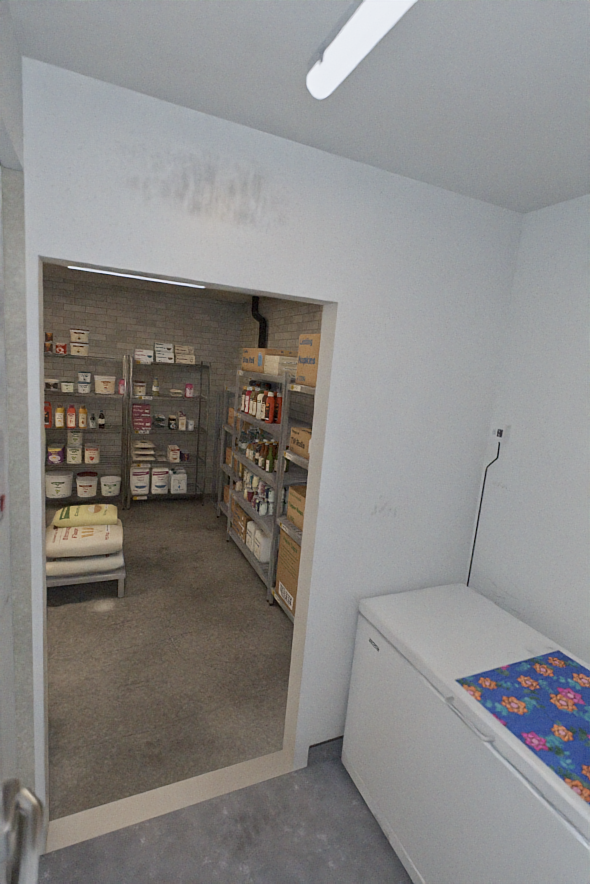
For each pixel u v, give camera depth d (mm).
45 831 1596
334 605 1938
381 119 1317
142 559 3967
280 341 4538
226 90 1239
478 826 1311
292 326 4262
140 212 1345
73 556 3152
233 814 1806
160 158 1339
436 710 1475
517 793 1191
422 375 1896
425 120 1303
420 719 1547
